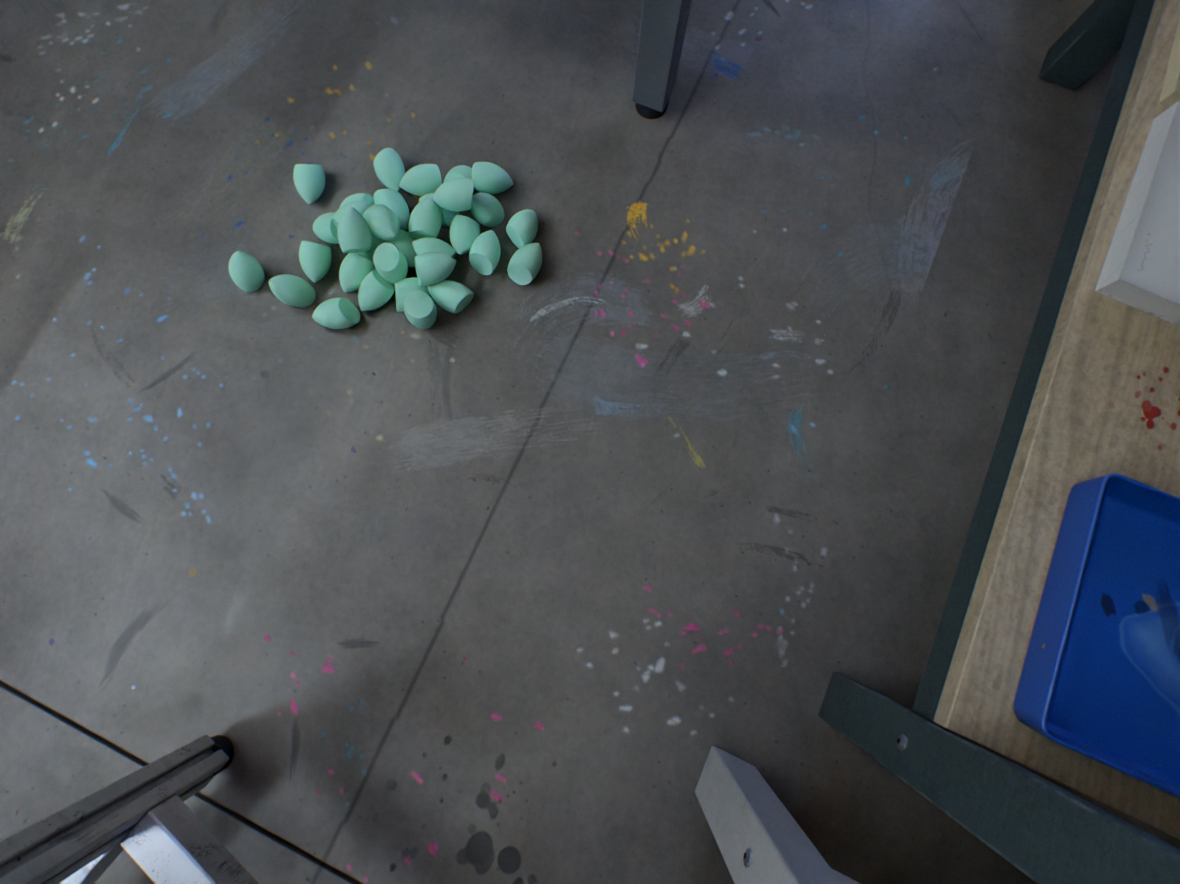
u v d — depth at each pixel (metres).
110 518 0.694
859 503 0.684
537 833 0.617
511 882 0.608
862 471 0.691
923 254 0.748
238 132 0.801
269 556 0.682
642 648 0.654
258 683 0.653
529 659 0.654
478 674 0.651
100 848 0.470
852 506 0.683
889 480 0.689
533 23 0.831
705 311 0.736
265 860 0.616
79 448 0.712
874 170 0.774
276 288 0.703
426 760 0.634
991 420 0.702
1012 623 0.465
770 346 0.725
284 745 0.639
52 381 0.731
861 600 0.661
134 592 0.676
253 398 0.722
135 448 0.711
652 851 0.612
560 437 0.706
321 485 0.698
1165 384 0.503
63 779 0.636
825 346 0.724
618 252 0.755
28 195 0.786
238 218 0.774
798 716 0.637
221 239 0.768
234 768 0.635
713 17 0.828
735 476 0.692
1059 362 0.509
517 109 0.802
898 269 0.744
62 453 0.711
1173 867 0.270
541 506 0.689
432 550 0.680
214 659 0.659
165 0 0.849
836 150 0.781
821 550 0.673
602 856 0.612
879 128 0.787
